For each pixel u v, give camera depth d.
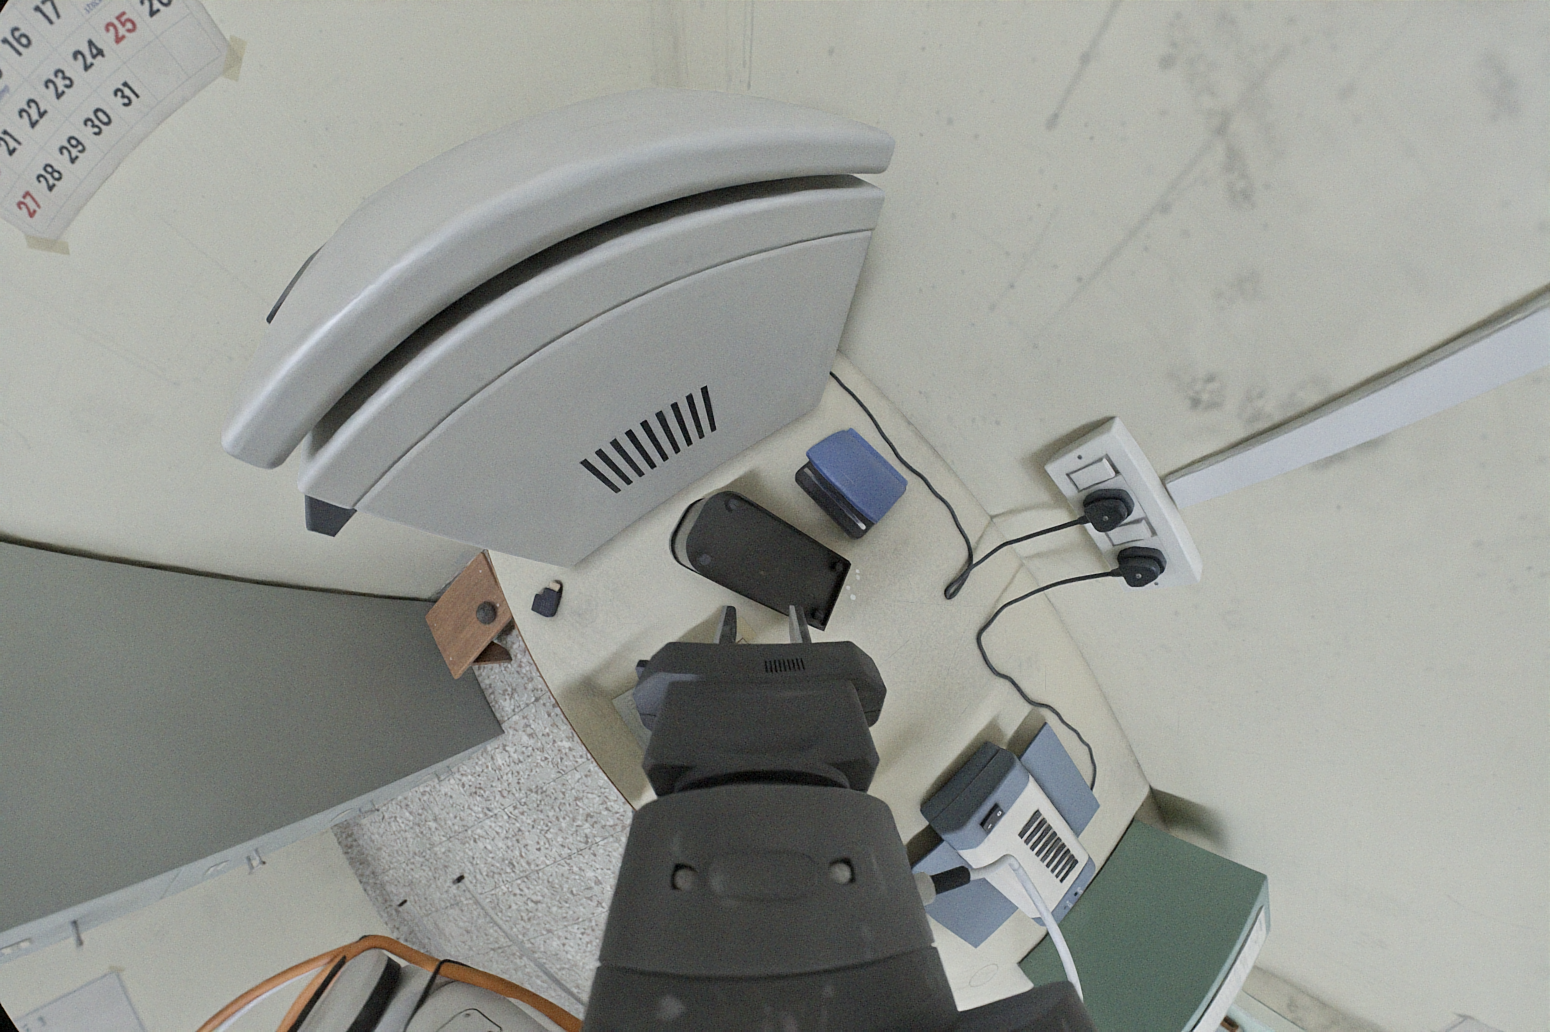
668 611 0.324
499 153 0.078
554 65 0.144
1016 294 0.212
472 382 0.100
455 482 0.128
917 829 0.266
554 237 0.081
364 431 0.068
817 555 0.308
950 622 0.355
